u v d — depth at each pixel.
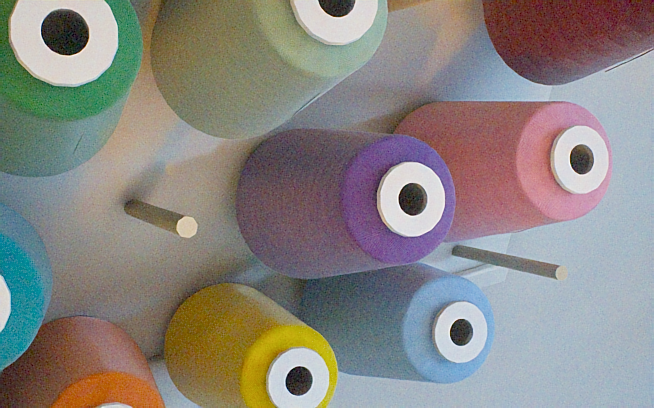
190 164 0.408
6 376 0.406
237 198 0.405
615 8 0.339
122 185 0.398
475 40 0.438
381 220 0.325
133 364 0.366
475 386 0.671
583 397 0.762
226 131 0.340
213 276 0.458
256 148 0.419
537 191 0.355
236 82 0.292
